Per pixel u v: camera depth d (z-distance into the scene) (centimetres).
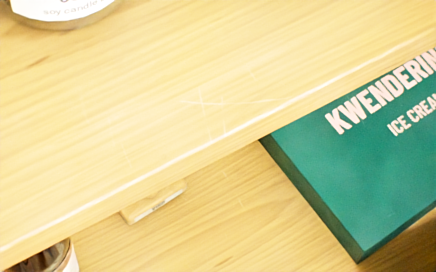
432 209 80.6
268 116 42.6
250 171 81.8
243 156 82.4
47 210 39.8
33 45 43.6
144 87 42.8
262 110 42.5
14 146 41.1
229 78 43.2
